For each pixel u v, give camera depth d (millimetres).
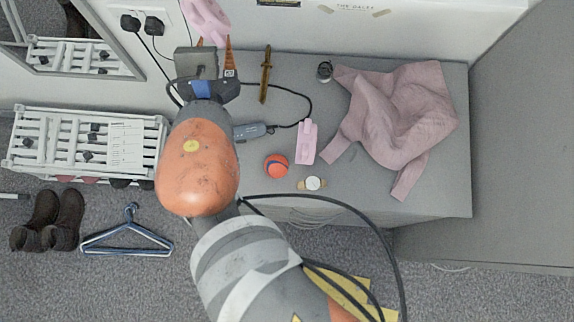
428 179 1114
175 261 1920
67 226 1855
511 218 948
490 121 1075
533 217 866
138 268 1912
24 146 1781
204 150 608
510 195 958
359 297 1881
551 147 821
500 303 1894
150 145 1735
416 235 1613
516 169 940
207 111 672
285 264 517
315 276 1898
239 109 1149
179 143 617
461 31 1060
